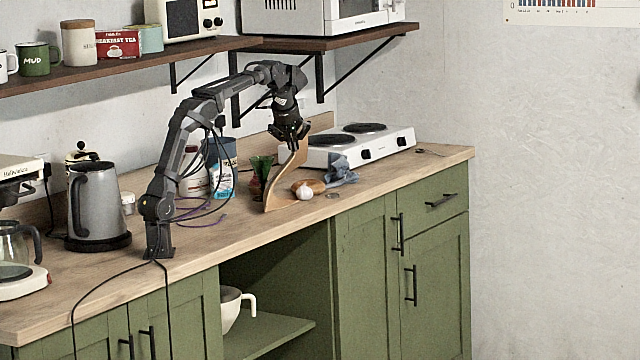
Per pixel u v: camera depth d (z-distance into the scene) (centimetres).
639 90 432.1
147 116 410.0
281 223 371.2
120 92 398.8
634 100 433.8
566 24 441.1
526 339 474.3
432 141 478.9
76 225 342.8
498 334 480.3
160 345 334.7
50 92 374.7
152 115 411.9
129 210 387.5
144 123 409.1
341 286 402.5
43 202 373.6
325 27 421.7
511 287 473.4
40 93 371.5
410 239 435.6
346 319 406.6
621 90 435.5
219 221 374.2
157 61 373.5
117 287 318.4
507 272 473.0
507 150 463.0
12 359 294.2
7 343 291.6
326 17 420.7
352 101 494.3
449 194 450.6
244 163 450.7
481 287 480.2
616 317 453.2
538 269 465.9
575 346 464.1
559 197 455.7
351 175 414.7
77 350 308.5
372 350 422.9
